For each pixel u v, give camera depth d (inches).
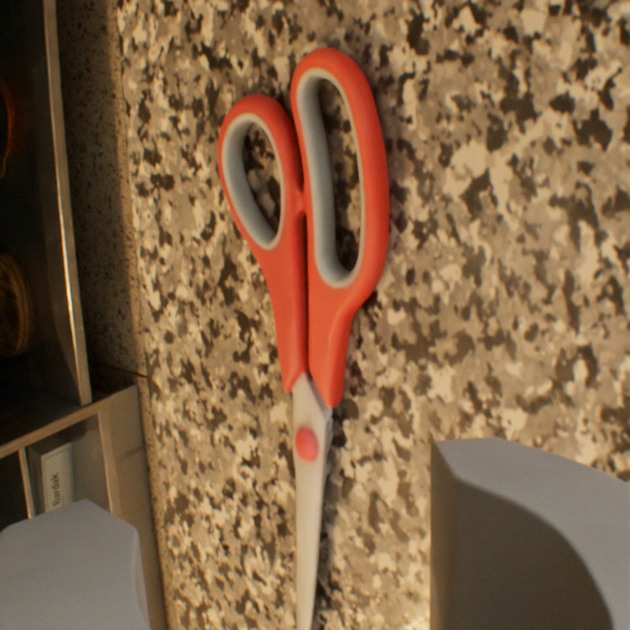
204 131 13.38
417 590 12.36
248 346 13.66
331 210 11.84
